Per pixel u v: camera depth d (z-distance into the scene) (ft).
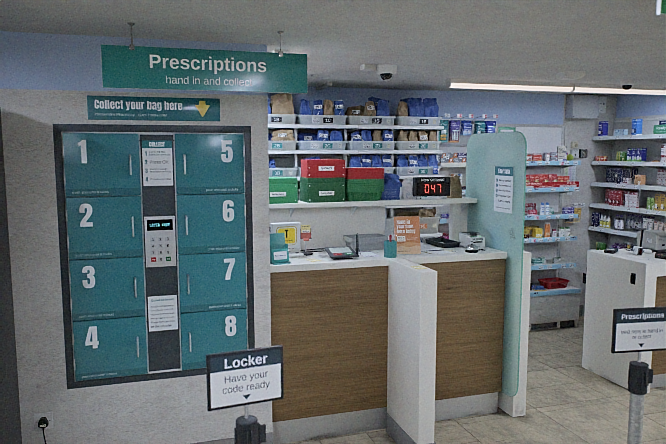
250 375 5.869
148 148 10.390
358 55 12.015
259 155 10.977
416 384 11.075
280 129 17.414
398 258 12.156
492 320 13.013
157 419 10.961
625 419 13.096
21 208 9.921
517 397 13.159
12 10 8.177
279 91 9.719
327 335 11.930
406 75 15.142
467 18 8.718
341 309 11.956
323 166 12.852
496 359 13.153
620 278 14.864
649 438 12.225
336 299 11.902
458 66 13.577
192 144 10.535
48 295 10.189
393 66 13.212
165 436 11.038
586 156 20.571
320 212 13.323
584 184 20.807
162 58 9.143
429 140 17.563
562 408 13.665
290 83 9.757
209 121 10.651
